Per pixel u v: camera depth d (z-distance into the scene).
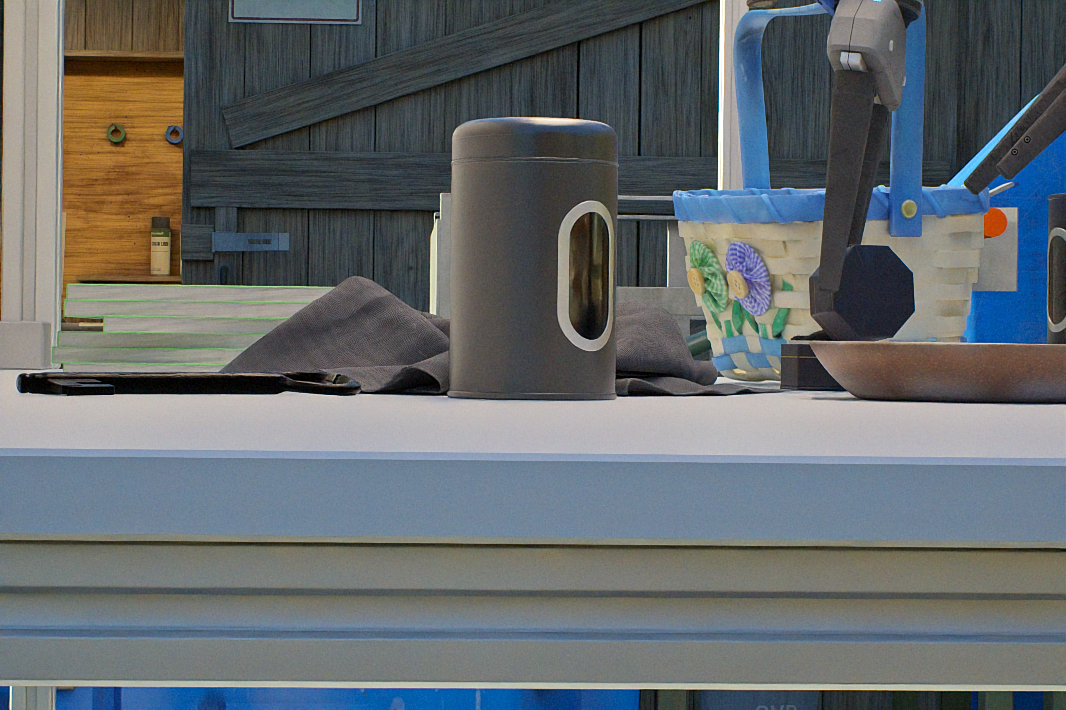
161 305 1.450
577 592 0.527
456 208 1.039
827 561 0.529
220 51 5.715
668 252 3.139
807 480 0.519
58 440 0.554
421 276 5.744
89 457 0.511
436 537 0.515
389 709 2.313
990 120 5.879
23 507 0.511
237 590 0.523
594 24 5.741
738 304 1.511
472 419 0.747
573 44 5.761
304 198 5.707
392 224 5.740
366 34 5.734
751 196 1.460
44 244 1.905
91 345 1.464
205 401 0.934
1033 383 1.063
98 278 8.592
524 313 1.018
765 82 5.786
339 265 5.734
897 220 1.435
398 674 0.525
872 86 1.289
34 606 0.528
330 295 1.216
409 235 5.742
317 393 1.054
